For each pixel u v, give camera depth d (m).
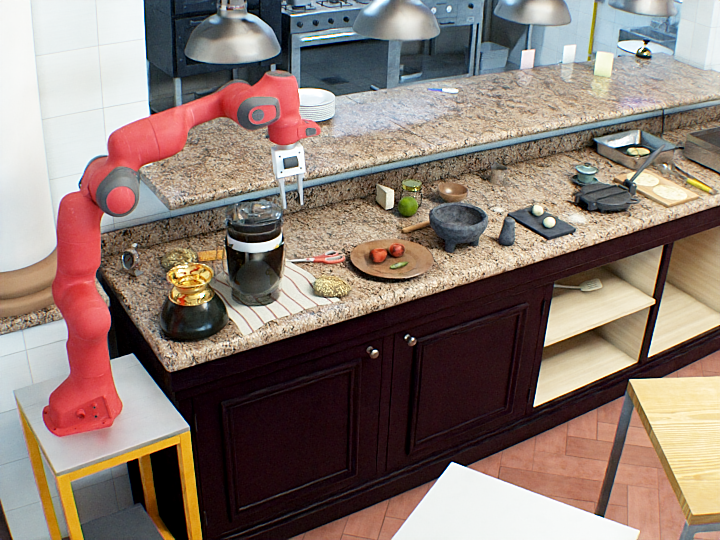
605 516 3.101
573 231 3.110
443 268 2.849
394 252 2.869
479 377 3.174
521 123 3.278
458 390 3.141
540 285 3.116
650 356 3.817
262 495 2.839
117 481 2.926
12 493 2.708
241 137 3.048
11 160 2.343
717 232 4.059
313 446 2.865
